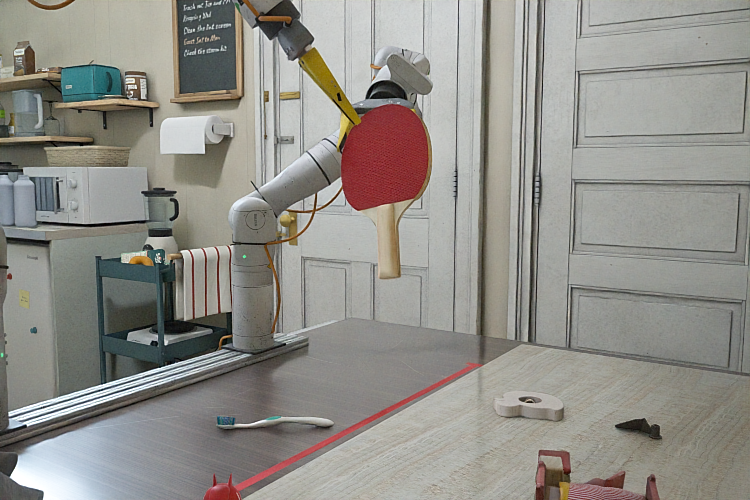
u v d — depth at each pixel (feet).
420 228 8.504
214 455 3.387
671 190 6.945
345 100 3.231
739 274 6.654
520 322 7.844
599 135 7.260
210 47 10.078
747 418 3.896
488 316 8.120
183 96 10.433
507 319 7.994
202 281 9.133
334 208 9.225
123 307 10.418
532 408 3.883
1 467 2.725
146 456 3.374
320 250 9.374
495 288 8.038
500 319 8.041
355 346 5.487
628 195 7.158
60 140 11.283
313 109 9.239
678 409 4.041
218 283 9.391
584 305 7.513
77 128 11.995
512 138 7.643
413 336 5.820
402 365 4.955
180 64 10.444
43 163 12.633
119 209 10.366
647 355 7.205
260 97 9.569
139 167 10.621
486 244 8.048
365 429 3.730
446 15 8.051
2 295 3.449
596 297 7.440
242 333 5.043
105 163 10.251
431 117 8.280
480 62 7.760
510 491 3.005
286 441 3.563
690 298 6.944
